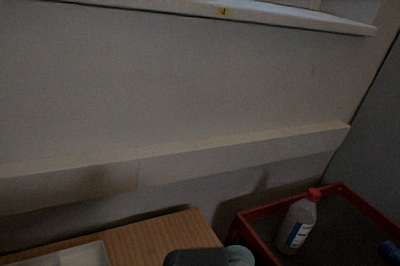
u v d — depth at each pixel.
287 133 0.879
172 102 0.657
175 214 0.764
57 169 0.558
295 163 1.074
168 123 0.685
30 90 0.500
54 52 0.485
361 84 0.992
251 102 0.779
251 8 0.588
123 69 0.559
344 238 0.828
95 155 0.617
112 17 0.498
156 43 0.561
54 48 0.481
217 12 0.552
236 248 0.243
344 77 0.921
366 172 1.051
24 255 0.590
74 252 0.605
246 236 0.751
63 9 0.457
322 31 0.758
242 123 0.809
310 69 0.820
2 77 0.469
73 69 0.515
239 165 0.830
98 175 0.611
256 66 0.716
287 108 0.868
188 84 0.650
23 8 0.432
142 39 0.544
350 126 1.022
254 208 0.811
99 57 0.525
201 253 0.174
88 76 0.534
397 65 0.924
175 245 0.680
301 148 0.942
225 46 0.641
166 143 0.708
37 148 0.564
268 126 0.873
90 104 0.566
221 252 0.173
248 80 0.730
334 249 0.785
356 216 0.923
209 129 0.760
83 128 0.588
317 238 0.809
